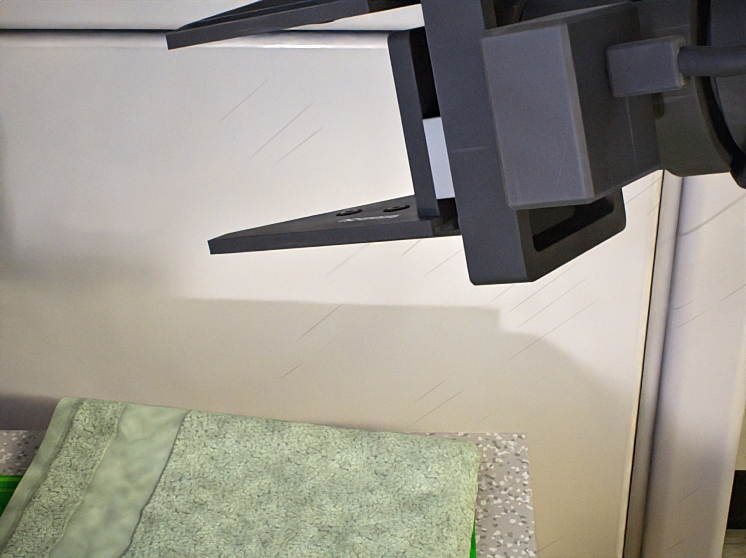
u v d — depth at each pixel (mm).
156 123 785
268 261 831
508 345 862
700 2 397
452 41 411
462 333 857
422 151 428
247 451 726
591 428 894
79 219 817
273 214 815
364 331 857
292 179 803
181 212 814
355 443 729
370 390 880
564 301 845
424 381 876
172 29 766
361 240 439
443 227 439
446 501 697
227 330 857
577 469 912
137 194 808
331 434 734
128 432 736
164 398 884
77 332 858
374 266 833
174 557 670
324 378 875
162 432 735
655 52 348
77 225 819
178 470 717
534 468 912
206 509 695
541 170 351
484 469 744
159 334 859
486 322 853
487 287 840
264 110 780
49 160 797
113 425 739
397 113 781
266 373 873
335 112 781
